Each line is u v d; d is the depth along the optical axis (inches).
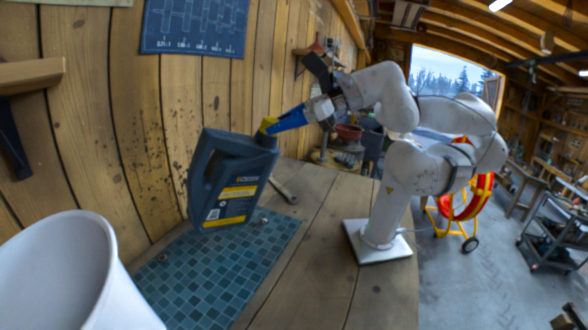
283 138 47.34
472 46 142.38
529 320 21.25
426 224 75.03
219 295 14.62
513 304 28.88
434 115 15.19
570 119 76.84
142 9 10.33
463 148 15.88
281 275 17.79
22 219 4.65
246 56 26.84
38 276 4.21
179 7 13.59
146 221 17.45
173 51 15.57
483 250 55.78
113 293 5.04
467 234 66.54
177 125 19.42
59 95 6.64
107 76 10.23
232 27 21.80
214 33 19.53
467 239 55.45
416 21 122.39
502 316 27.21
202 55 19.55
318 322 13.25
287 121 14.63
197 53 18.55
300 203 29.25
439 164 13.43
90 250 8.15
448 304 38.45
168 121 18.11
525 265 40.91
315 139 74.63
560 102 89.53
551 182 105.25
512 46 93.64
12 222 3.93
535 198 60.16
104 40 8.57
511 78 137.74
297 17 37.01
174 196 21.13
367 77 13.25
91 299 7.85
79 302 6.69
